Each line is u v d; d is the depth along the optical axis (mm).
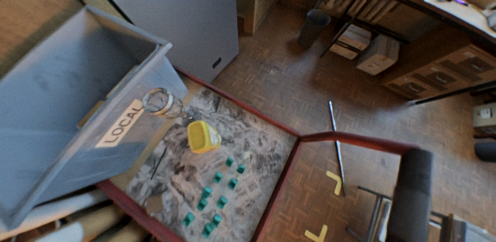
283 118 1153
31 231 234
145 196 311
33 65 228
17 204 153
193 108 384
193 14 622
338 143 1093
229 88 1238
